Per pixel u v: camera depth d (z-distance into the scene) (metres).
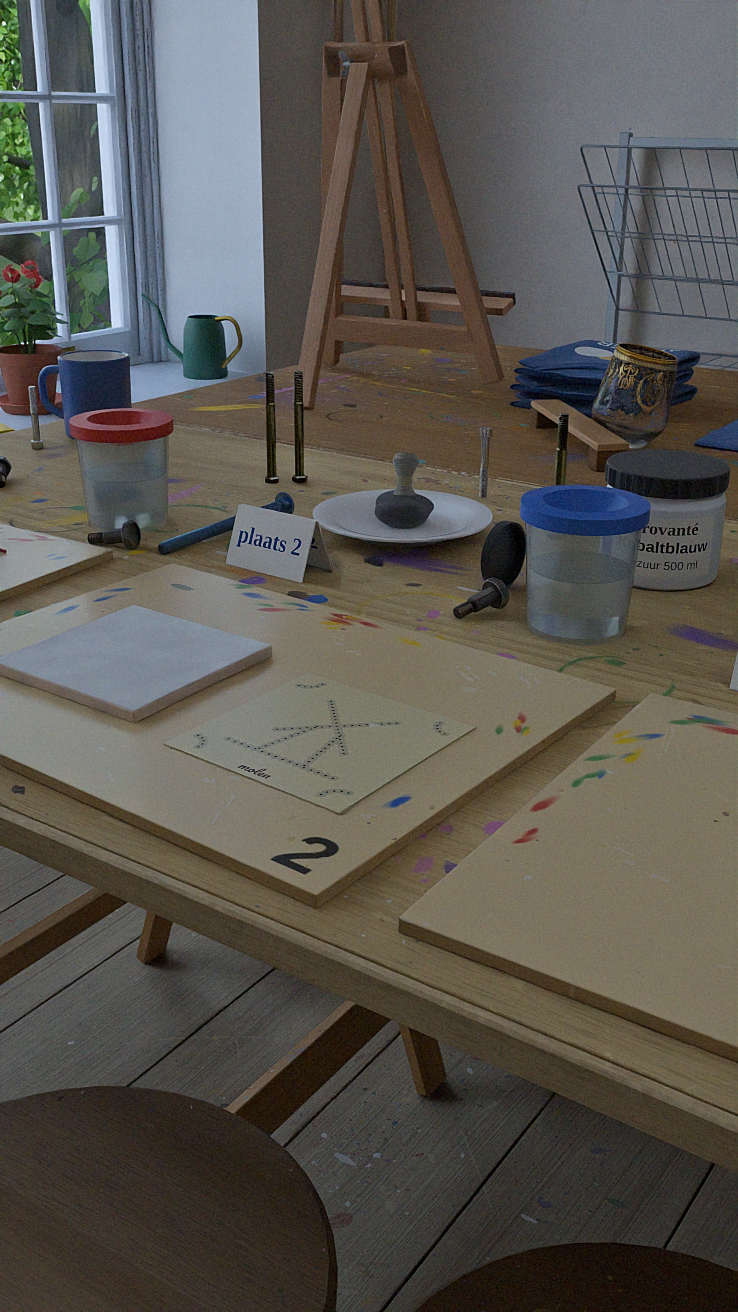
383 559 1.083
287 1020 1.670
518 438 1.495
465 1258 1.324
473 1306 0.731
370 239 3.622
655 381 1.400
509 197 3.475
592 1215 1.377
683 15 3.079
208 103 3.206
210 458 1.396
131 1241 0.771
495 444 1.467
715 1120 0.482
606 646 0.909
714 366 3.302
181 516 1.194
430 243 3.654
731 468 1.375
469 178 3.524
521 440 1.486
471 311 1.737
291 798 0.687
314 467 1.364
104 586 1.016
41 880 1.970
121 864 0.641
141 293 3.449
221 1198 0.802
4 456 1.397
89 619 0.927
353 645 0.886
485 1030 0.533
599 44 3.213
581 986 0.540
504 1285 0.744
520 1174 1.430
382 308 3.746
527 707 0.795
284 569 1.035
